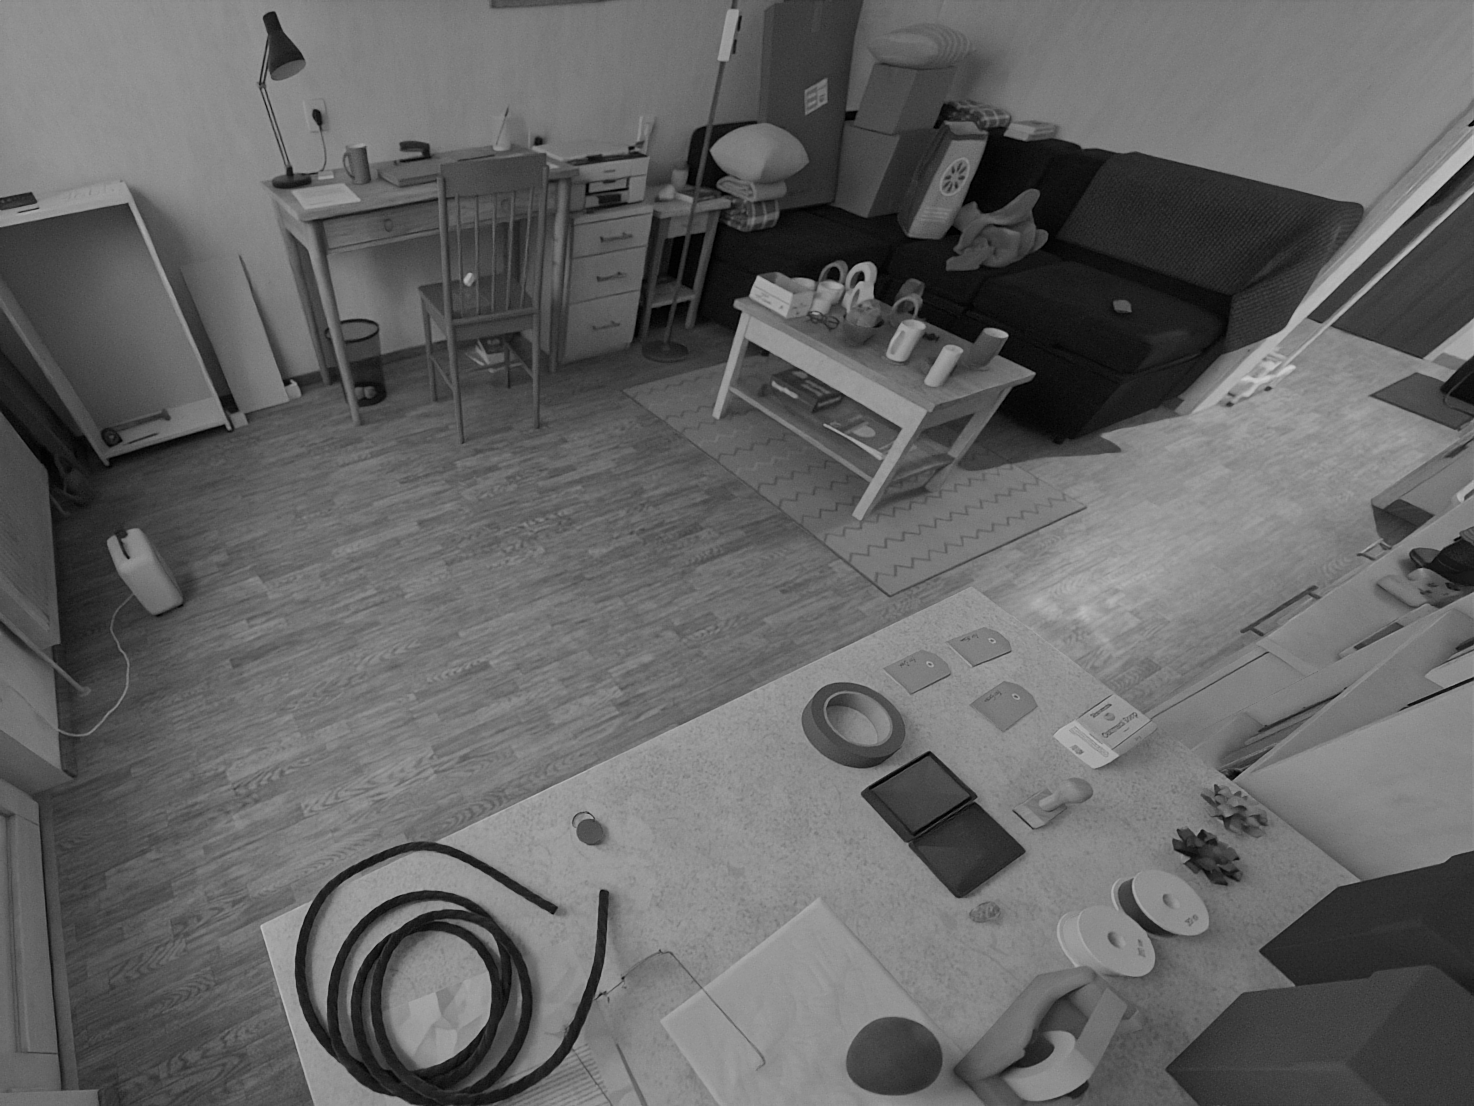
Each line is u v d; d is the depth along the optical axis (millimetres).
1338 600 1136
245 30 1708
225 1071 1116
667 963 501
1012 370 1721
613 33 2117
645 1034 470
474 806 1423
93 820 1423
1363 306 2876
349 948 505
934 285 2405
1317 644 1068
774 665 1650
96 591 1892
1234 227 1940
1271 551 1920
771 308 1962
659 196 2415
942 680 665
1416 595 1111
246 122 1874
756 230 2536
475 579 1867
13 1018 1084
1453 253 2584
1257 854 540
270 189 1928
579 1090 449
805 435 2064
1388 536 1967
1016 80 2438
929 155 2369
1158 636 1699
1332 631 1087
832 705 645
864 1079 419
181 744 1542
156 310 2147
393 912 530
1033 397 2272
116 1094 1087
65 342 2089
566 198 2070
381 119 2027
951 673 671
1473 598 781
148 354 2246
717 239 2624
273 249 2191
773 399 2205
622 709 1573
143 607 1841
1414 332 2772
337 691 1627
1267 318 1953
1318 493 2114
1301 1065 356
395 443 2338
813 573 1863
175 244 2042
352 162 1875
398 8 1818
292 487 2185
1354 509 2057
